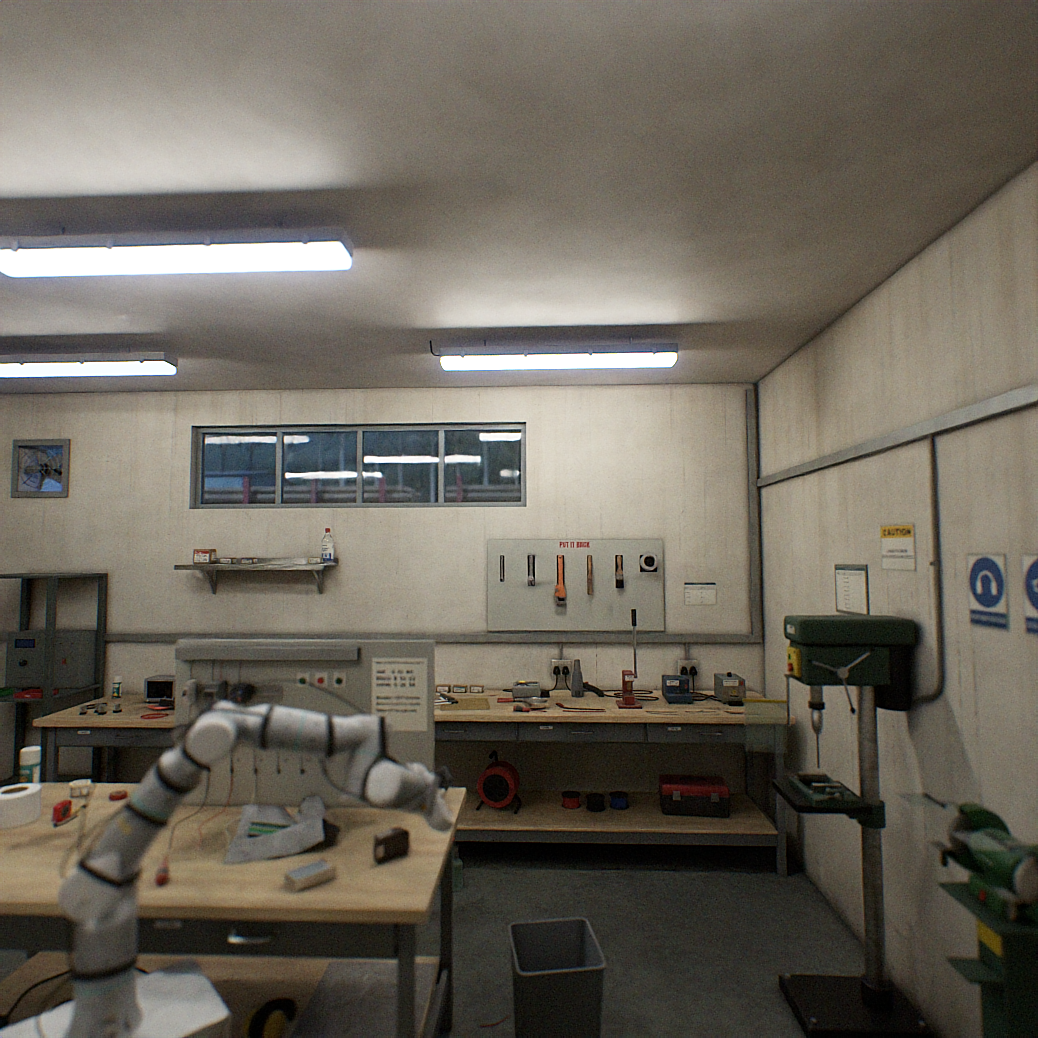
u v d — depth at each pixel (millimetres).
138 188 2068
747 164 1951
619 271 2691
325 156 1905
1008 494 2060
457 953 2962
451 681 4443
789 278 2766
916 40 1479
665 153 1896
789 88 1631
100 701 4316
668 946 3010
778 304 3056
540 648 4430
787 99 1671
